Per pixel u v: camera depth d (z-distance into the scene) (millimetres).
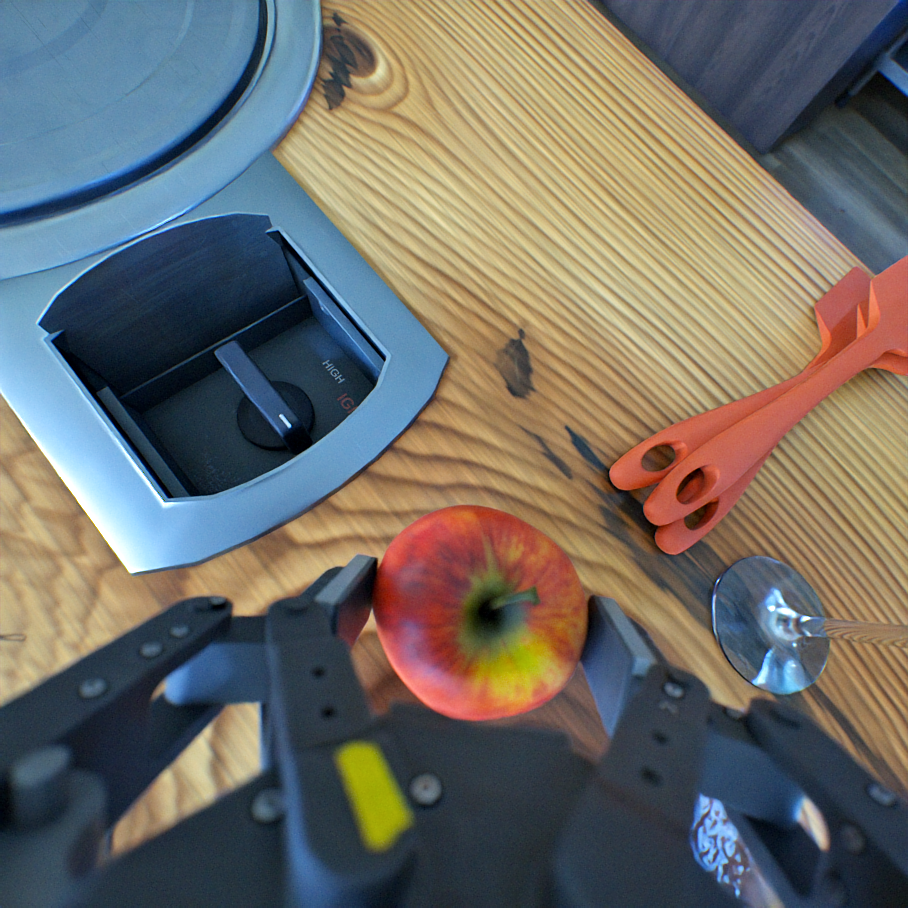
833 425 221
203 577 153
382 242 205
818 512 205
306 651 71
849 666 185
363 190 212
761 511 199
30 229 171
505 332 203
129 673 66
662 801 52
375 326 188
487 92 246
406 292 200
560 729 159
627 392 205
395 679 154
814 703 178
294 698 60
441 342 196
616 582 178
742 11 1239
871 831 58
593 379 204
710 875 50
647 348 215
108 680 64
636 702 71
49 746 53
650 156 254
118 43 208
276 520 159
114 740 63
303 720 56
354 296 191
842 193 1433
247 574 155
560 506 183
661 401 207
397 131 226
